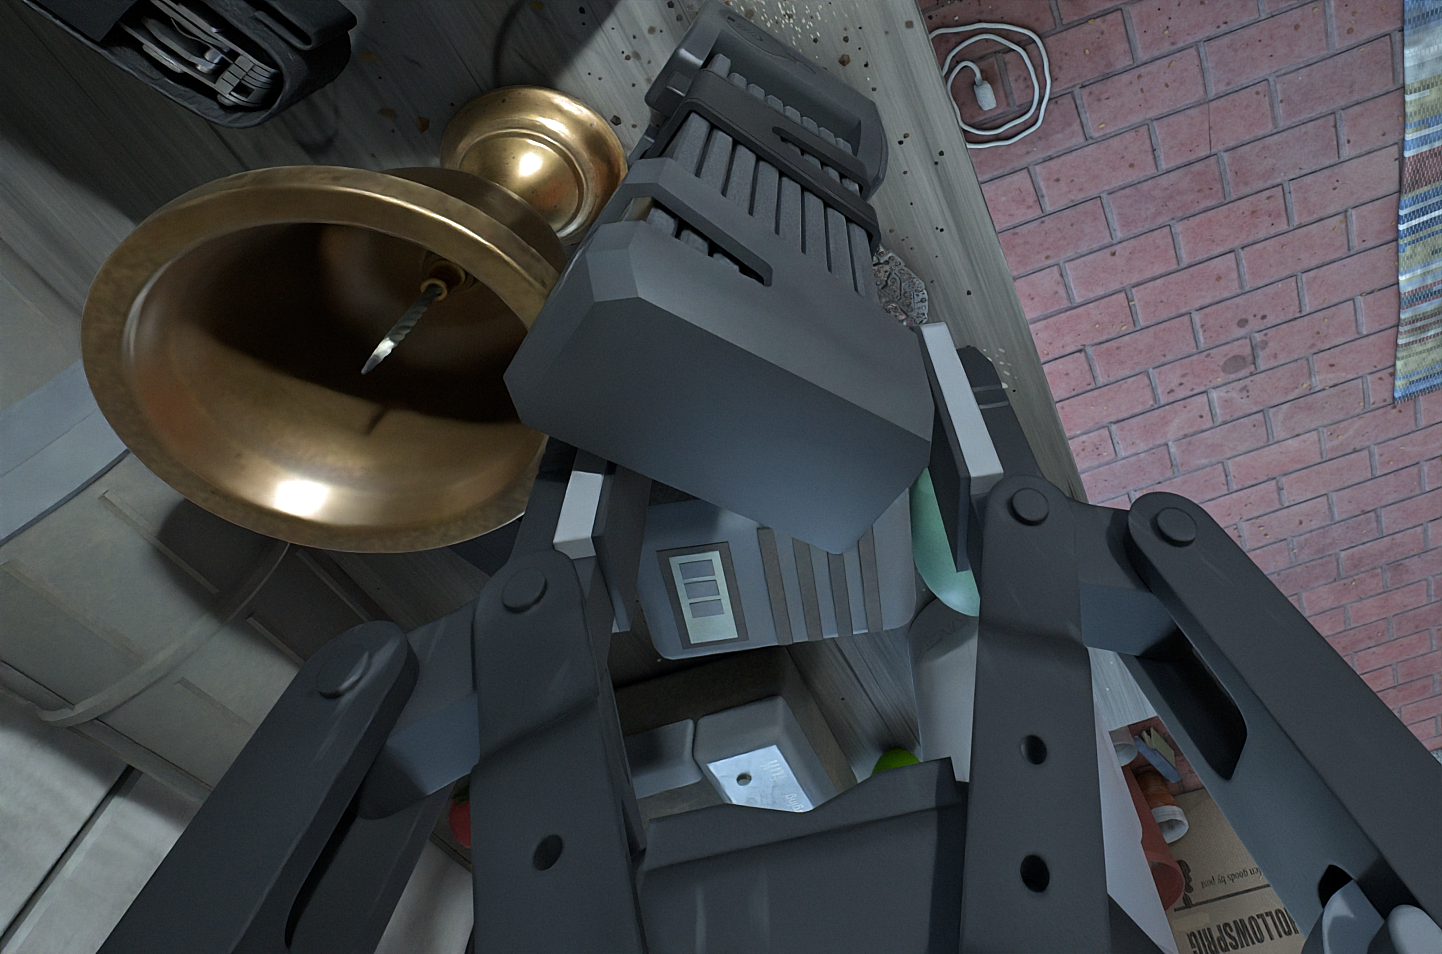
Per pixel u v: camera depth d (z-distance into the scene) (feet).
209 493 0.544
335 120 0.861
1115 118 3.873
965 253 1.017
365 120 0.865
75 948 0.943
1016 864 0.200
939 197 0.978
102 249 0.896
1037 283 4.244
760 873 0.214
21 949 0.900
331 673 0.261
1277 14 3.732
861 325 0.390
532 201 0.802
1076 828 0.207
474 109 0.842
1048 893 0.195
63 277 0.906
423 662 0.283
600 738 0.230
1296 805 0.242
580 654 0.269
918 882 0.211
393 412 0.650
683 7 0.848
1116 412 4.696
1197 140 3.971
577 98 0.878
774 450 0.345
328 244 0.644
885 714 1.414
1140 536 0.306
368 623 0.282
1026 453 0.366
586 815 0.213
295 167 0.476
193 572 0.758
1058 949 0.185
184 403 0.535
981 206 0.990
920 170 0.960
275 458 0.574
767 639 0.911
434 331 0.707
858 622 0.915
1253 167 4.070
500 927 0.192
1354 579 5.613
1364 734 0.239
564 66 0.862
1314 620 5.767
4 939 0.904
